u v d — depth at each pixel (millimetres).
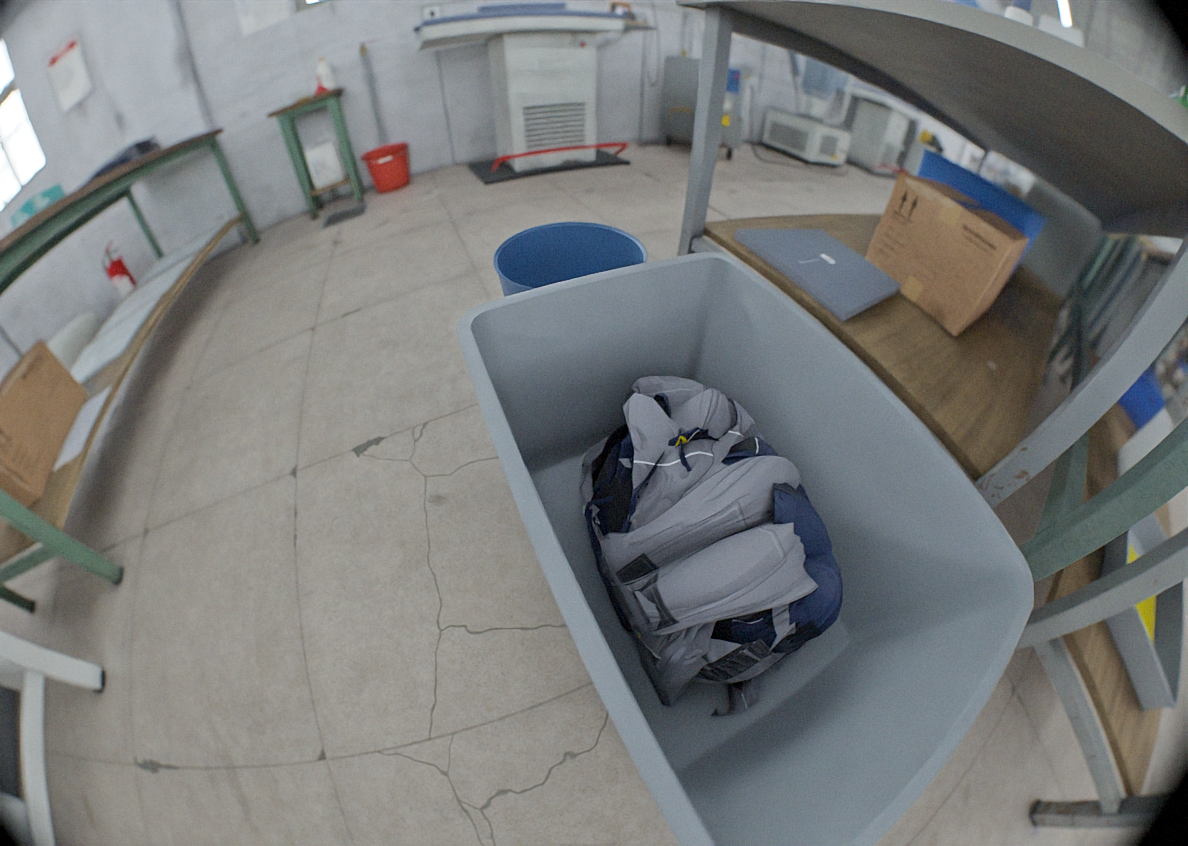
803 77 2133
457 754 363
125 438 699
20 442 262
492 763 358
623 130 2394
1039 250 977
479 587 525
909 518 328
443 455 680
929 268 553
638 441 435
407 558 550
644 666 427
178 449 679
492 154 2190
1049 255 926
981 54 153
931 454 291
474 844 277
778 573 291
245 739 313
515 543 572
